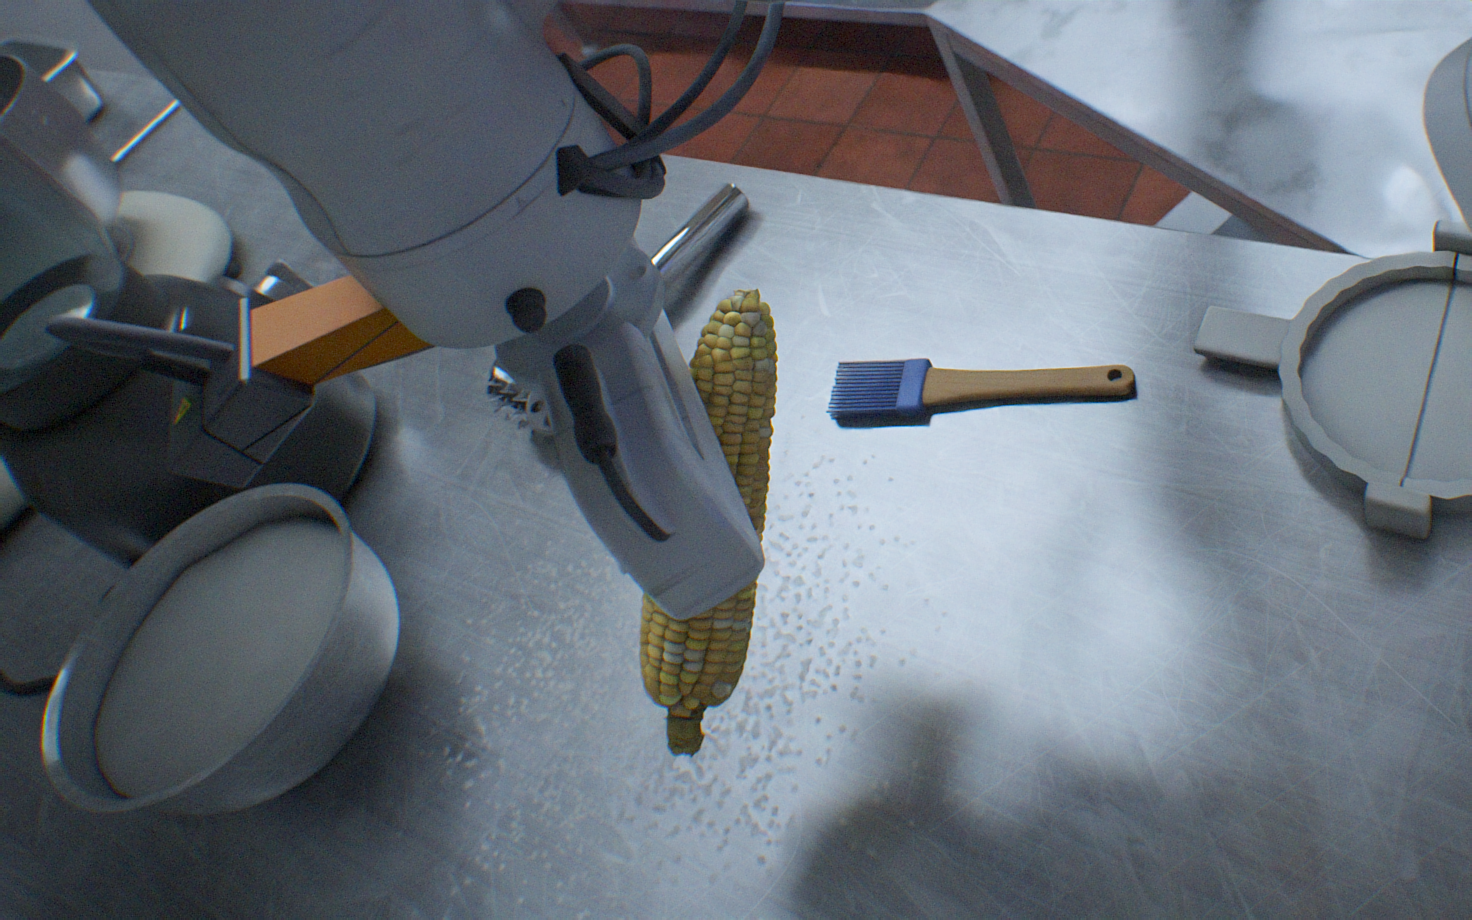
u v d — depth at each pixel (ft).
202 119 0.981
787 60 8.102
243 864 1.976
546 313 1.146
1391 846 1.513
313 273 3.044
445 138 1.039
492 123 1.068
